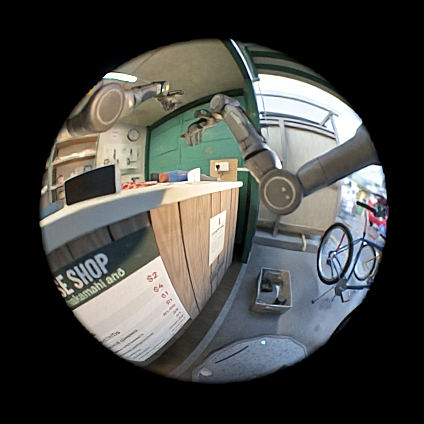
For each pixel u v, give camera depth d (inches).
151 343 5.04
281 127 42.56
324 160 3.98
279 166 7.93
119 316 3.57
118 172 6.36
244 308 22.87
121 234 6.00
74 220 2.05
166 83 5.86
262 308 19.70
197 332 15.05
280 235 66.14
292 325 11.48
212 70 15.61
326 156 3.78
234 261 45.84
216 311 22.55
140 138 63.11
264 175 8.05
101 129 2.47
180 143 56.26
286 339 5.47
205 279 21.81
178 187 9.74
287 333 9.51
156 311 8.34
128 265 6.25
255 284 32.03
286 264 39.20
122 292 5.07
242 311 21.87
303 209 53.62
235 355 5.17
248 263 43.88
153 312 7.85
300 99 25.64
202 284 20.35
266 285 28.98
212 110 9.14
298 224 57.45
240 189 48.42
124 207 5.30
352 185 113.97
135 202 6.03
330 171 3.83
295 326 10.57
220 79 22.19
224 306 24.28
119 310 3.96
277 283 29.85
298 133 40.35
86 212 2.85
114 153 46.57
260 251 51.70
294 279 29.56
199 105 42.24
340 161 2.85
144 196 6.64
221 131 43.03
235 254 50.80
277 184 7.21
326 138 29.42
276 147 51.59
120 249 5.72
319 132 30.39
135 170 68.76
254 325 16.18
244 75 15.73
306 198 50.95
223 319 19.62
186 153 56.34
